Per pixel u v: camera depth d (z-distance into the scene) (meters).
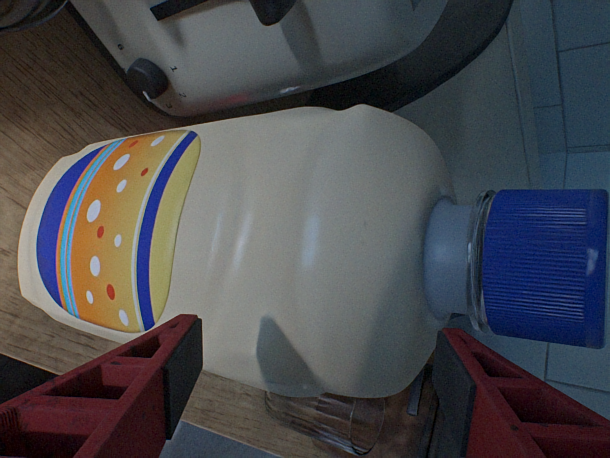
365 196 0.121
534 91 0.680
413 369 0.133
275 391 0.142
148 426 0.069
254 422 0.410
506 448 0.061
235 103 0.279
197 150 0.164
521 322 0.112
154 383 0.070
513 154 0.497
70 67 0.267
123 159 0.193
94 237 0.180
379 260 0.119
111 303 0.174
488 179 0.479
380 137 0.133
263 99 0.272
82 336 0.276
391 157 0.130
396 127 0.139
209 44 0.234
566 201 0.109
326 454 0.514
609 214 0.120
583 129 0.708
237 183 0.144
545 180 0.748
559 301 0.103
